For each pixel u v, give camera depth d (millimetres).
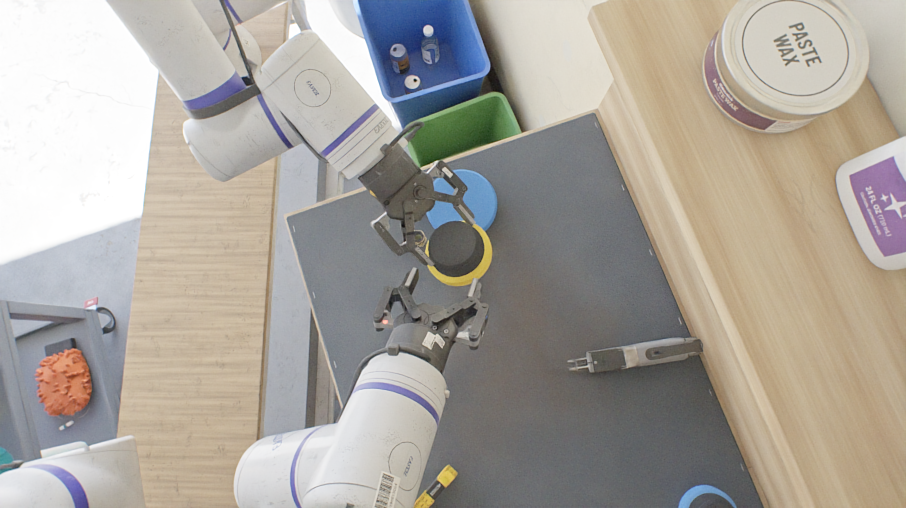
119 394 1758
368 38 1577
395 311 938
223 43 1021
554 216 963
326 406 1591
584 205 966
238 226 1083
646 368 912
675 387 905
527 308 935
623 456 887
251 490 523
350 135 607
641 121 456
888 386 410
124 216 1870
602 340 922
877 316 419
